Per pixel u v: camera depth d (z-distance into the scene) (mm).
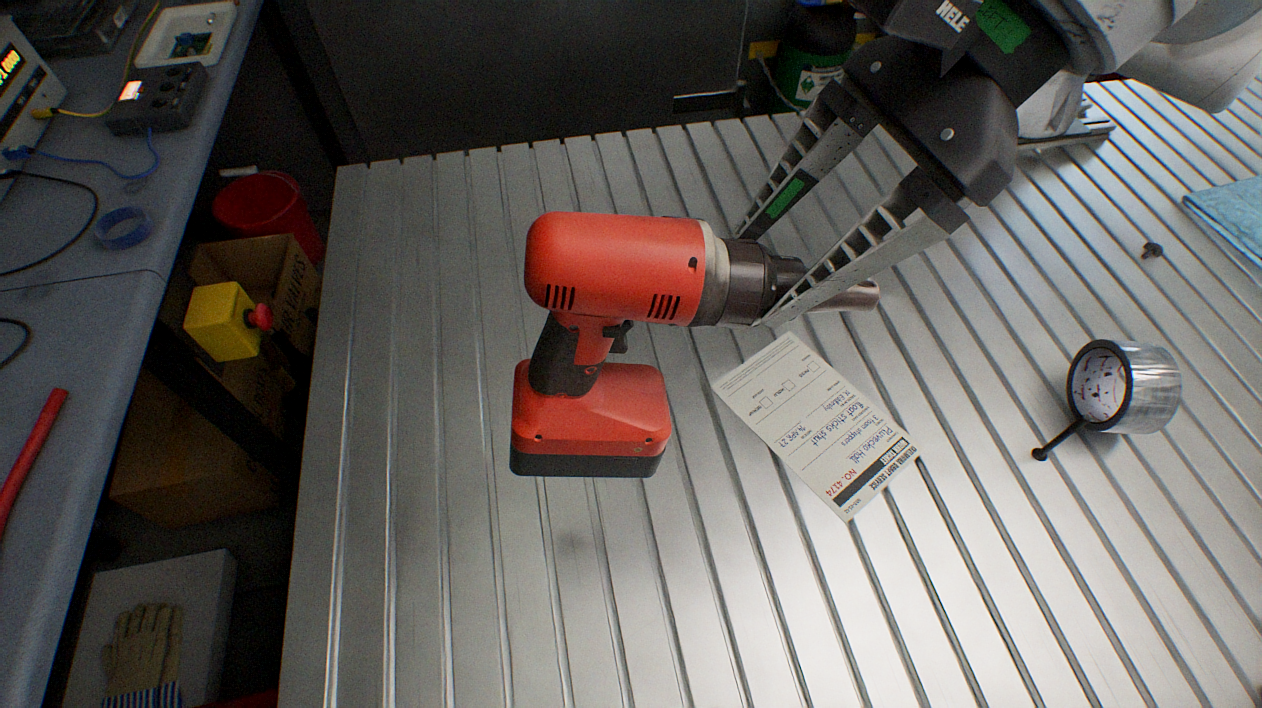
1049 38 256
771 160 971
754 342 761
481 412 699
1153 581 596
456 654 551
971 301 806
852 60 328
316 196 1937
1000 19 259
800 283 338
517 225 876
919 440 685
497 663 547
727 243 354
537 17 1537
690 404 708
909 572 600
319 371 726
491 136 1792
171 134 885
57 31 1007
